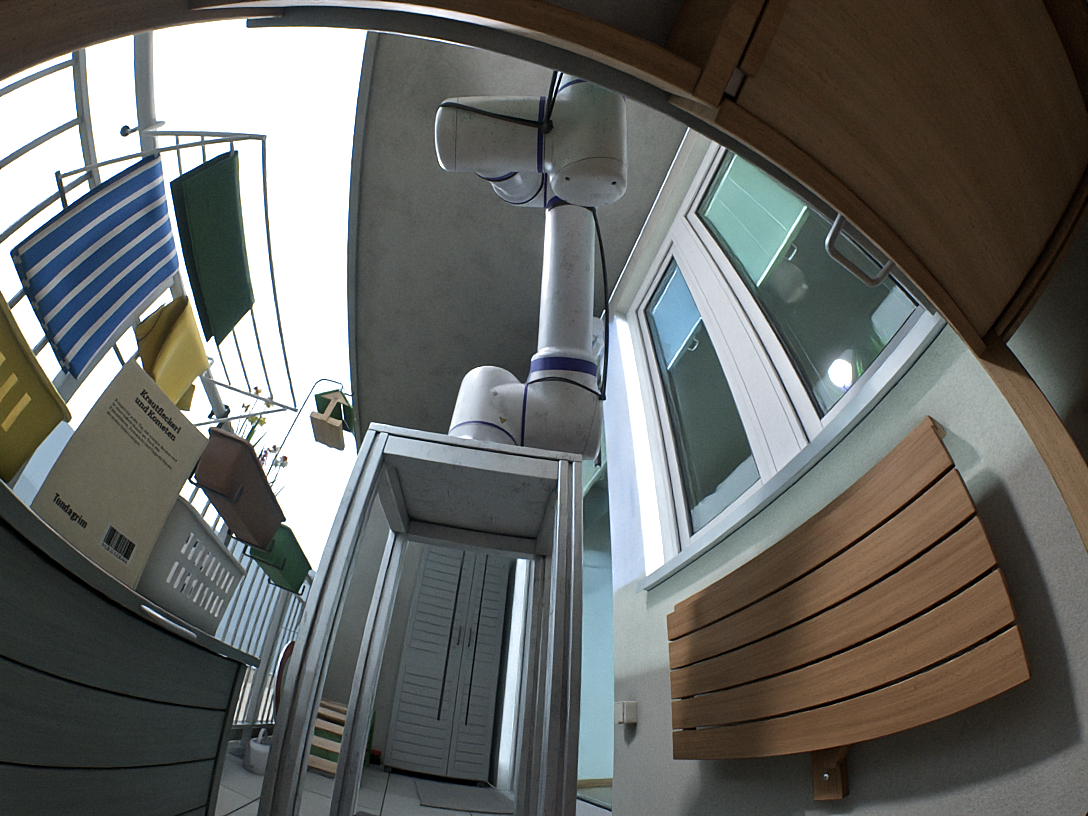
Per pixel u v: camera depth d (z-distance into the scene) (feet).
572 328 2.816
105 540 0.817
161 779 0.718
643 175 5.648
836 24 0.423
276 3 0.528
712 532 2.715
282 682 5.069
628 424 5.191
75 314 1.102
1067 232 0.394
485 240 6.692
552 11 0.504
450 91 4.915
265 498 3.448
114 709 0.592
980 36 0.259
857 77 0.484
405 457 1.996
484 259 6.956
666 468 4.401
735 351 3.547
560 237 2.923
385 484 2.213
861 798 0.843
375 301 7.710
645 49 0.535
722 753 1.624
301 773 0.958
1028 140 0.343
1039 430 0.556
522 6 0.500
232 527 3.264
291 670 1.182
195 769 1.000
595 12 0.758
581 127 1.321
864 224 0.682
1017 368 0.672
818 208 1.038
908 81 0.439
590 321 2.923
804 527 1.822
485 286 7.351
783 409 2.731
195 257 1.435
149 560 1.095
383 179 5.929
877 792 0.787
